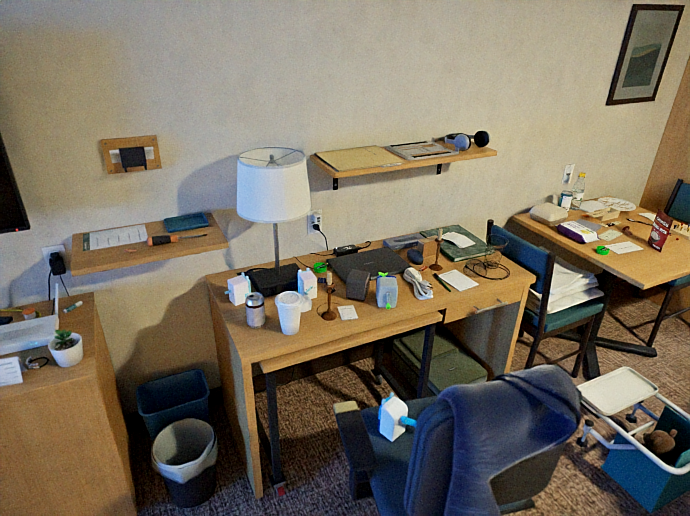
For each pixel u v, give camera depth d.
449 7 1.983
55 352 1.418
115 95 1.594
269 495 1.940
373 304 1.845
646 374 2.623
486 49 2.152
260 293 1.678
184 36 1.607
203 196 1.878
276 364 1.623
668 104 2.892
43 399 1.409
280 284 1.869
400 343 2.544
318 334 1.674
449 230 2.400
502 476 1.219
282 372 2.456
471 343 2.519
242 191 1.677
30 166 1.577
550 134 2.565
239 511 1.878
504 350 2.290
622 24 2.445
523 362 2.688
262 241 2.082
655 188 3.099
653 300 3.255
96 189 1.696
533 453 1.103
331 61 1.865
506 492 1.275
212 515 1.861
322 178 2.075
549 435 1.101
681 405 2.425
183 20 1.585
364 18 1.847
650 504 1.889
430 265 2.113
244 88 1.766
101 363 1.650
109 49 1.530
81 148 1.619
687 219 2.879
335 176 1.811
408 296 1.900
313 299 1.866
